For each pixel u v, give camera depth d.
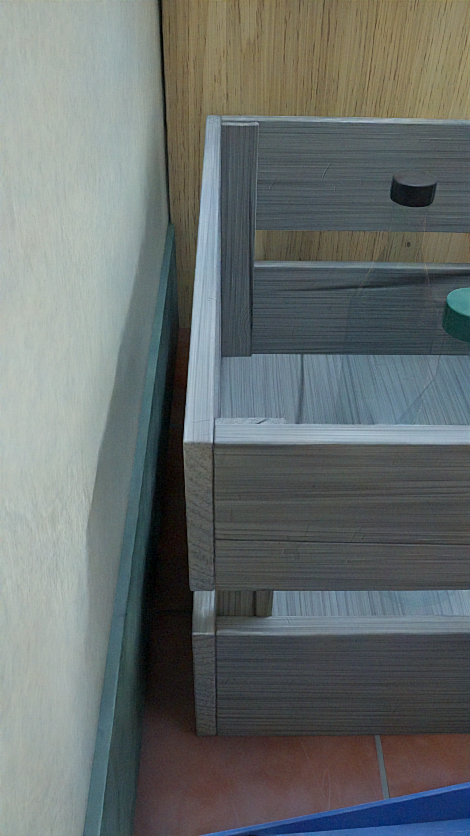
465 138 0.608
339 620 0.391
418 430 0.306
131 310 0.448
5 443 0.193
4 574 0.192
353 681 0.413
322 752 0.444
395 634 0.385
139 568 0.439
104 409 0.351
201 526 0.331
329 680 0.412
